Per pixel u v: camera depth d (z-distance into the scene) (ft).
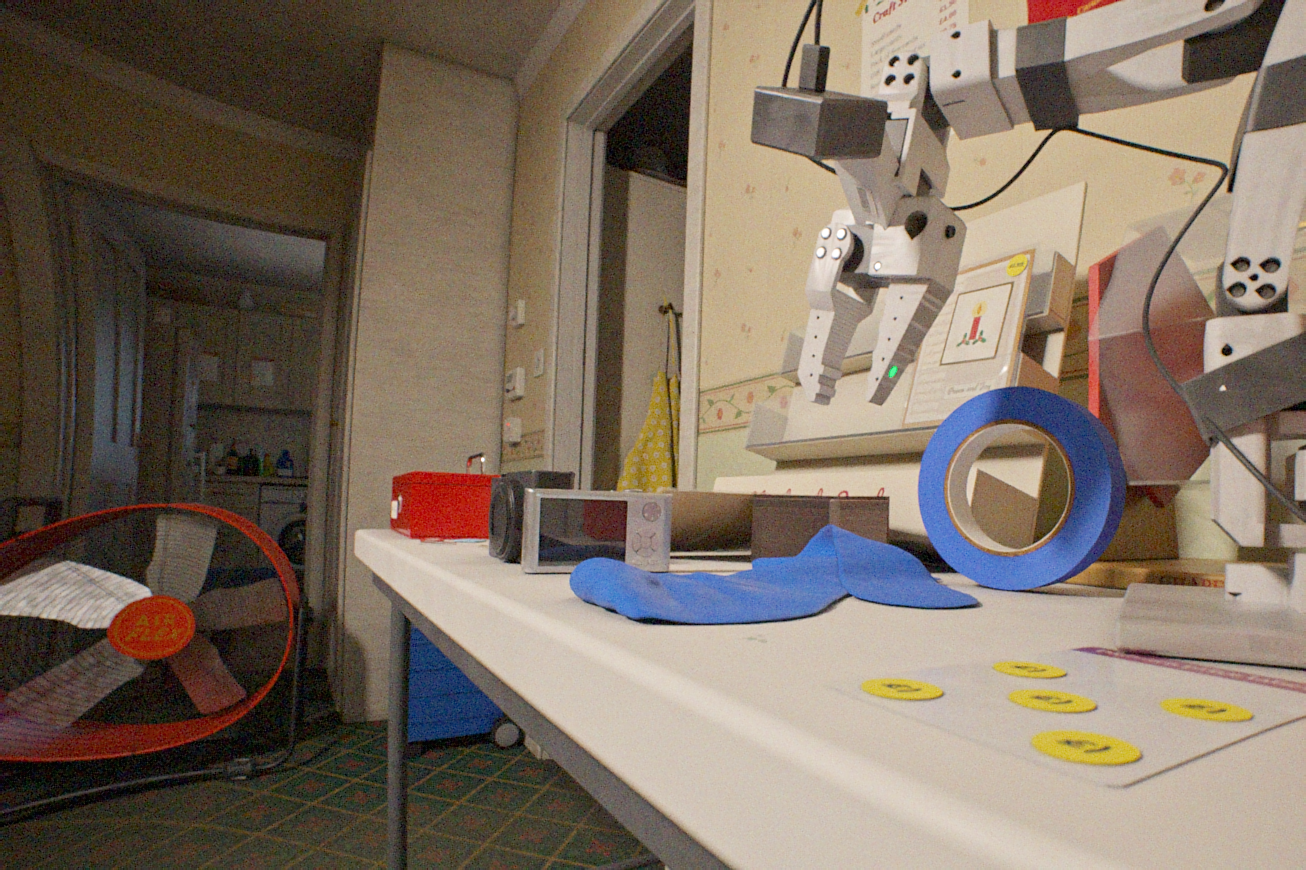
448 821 5.573
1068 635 0.881
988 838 0.332
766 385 4.069
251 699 6.632
